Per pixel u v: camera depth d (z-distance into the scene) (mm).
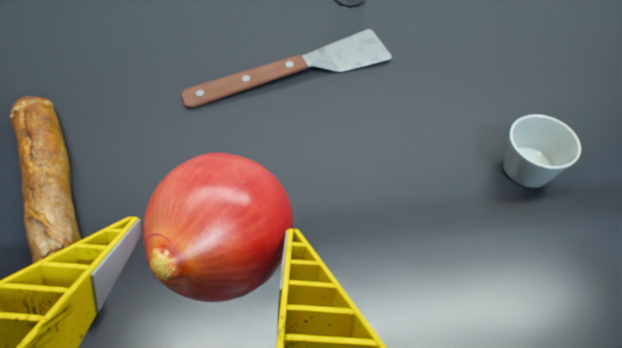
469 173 576
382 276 499
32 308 154
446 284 494
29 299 152
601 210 546
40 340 133
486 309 478
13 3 771
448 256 512
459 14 756
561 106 641
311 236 526
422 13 757
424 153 593
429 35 725
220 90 642
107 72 676
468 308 479
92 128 615
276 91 655
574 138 537
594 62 693
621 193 560
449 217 540
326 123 621
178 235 189
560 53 704
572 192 560
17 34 725
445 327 468
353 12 757
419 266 505
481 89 659
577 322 471
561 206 549
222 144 600
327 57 688
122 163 582
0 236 524
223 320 471
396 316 474
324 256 512
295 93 652
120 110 633
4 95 649
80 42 714
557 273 501
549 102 645
